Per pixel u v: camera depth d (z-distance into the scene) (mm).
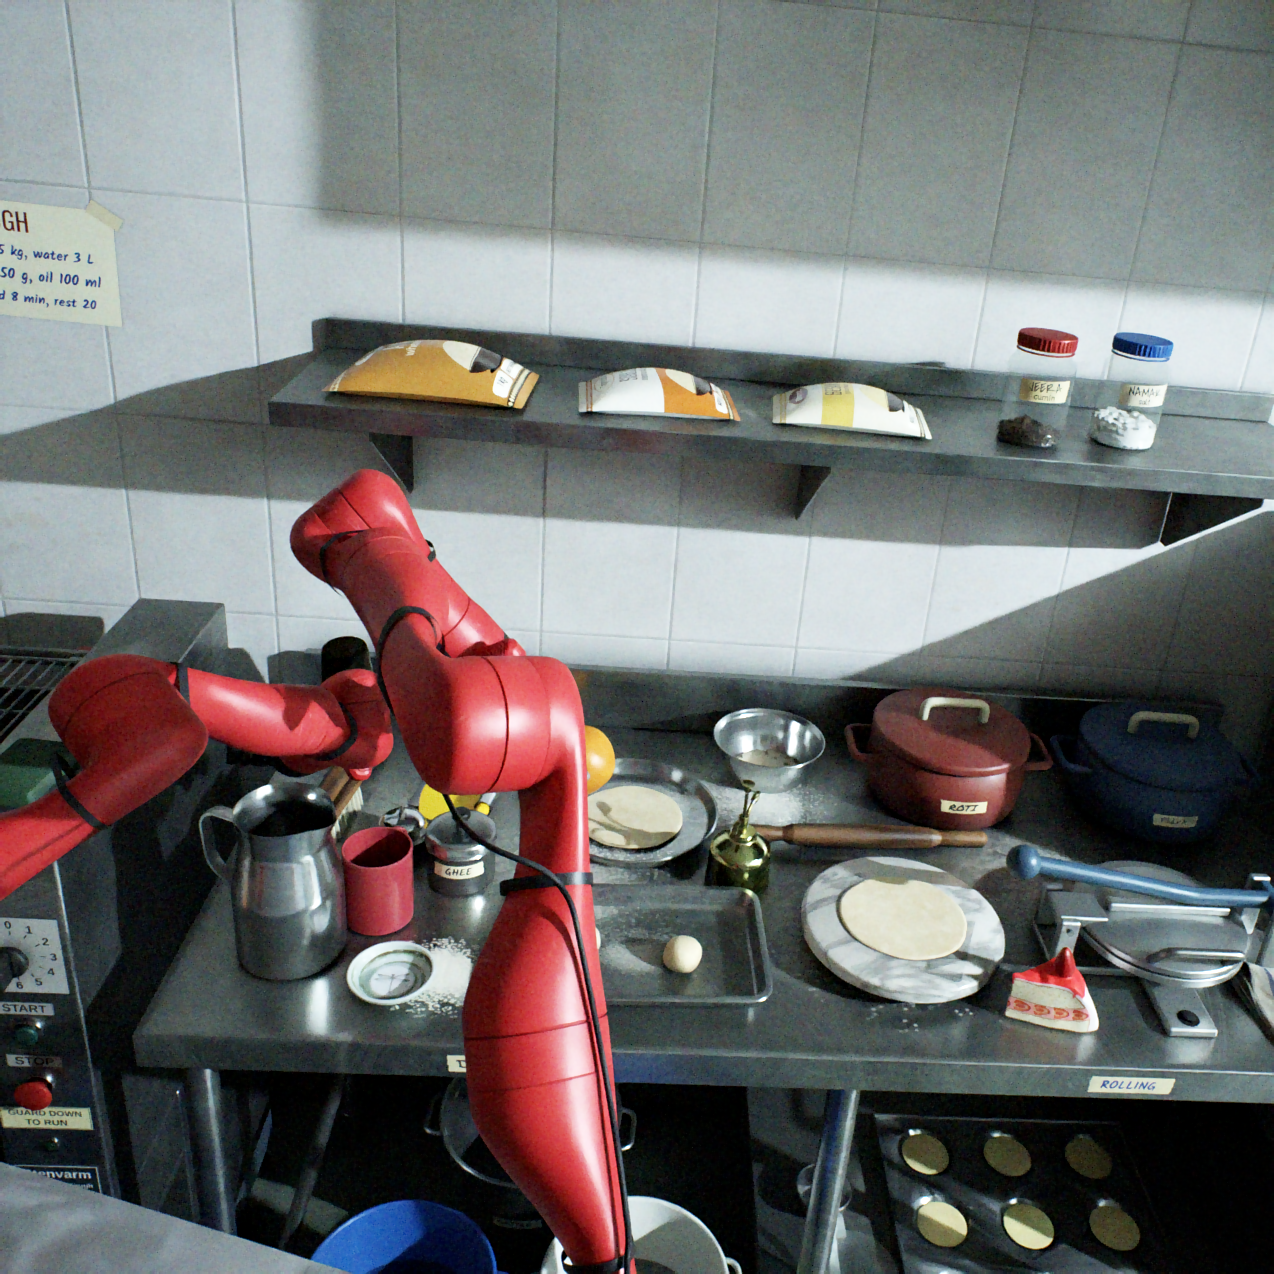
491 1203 1836
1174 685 1933
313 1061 1263
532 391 1529
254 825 1332
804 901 1472
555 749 786
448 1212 1767
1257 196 1618
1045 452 1492
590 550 1789
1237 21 1527
